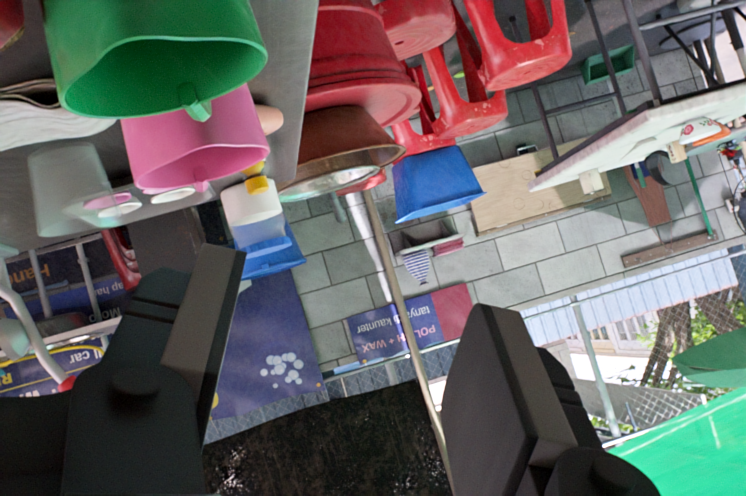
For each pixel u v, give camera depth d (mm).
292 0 572
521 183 4951
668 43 4908
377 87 1370
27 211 954
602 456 94
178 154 501
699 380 3792
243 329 4741
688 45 5294
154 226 4063
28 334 1080
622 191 5135
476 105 3168
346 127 1398
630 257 5073
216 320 104
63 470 76
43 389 4571
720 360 4402
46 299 4205
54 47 336
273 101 804
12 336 1060
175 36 316
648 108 2442
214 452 4631
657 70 5255
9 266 4618
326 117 1401
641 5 4000
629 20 2514
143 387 83
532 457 100
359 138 1392
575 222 5074
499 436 107
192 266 4064
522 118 5109
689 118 2572
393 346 4837
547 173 3300
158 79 404
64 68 331
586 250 5062
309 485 4650
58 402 88
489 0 3211
